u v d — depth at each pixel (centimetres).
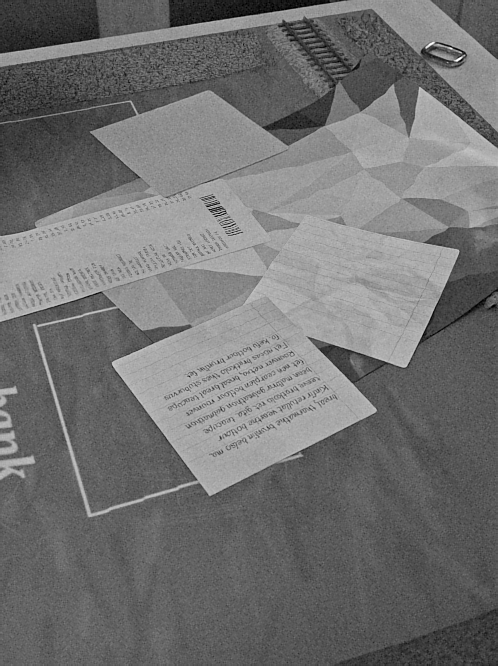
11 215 58.2
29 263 54.8
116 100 68.2
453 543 41.5
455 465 44.6
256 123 66.1
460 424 46.4
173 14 261.6
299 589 39.7
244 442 45.3
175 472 44.1
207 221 57.8
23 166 62.1
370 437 45.7
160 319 51.5
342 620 38.7
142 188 60.3
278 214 58.5
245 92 69.2
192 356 49.4
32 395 47.5
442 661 35.1
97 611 38.9
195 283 53.7
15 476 43.9
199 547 41.2
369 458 44.8
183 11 263.0
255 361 49.2
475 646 35.7
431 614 39.0
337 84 68.1
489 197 58.9
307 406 47.0
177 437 45.6
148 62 72.2
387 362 49.4
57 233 56.8
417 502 43.0
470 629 37.5
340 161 62.2
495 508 42.8
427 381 48.5
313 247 56.0
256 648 37.8
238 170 61.8
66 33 252.9
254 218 58.0
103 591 39.6
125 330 51.0
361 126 64.6
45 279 53.8
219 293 53.1
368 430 46.1
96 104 67.8
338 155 62.7
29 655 37.5
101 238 56.5
